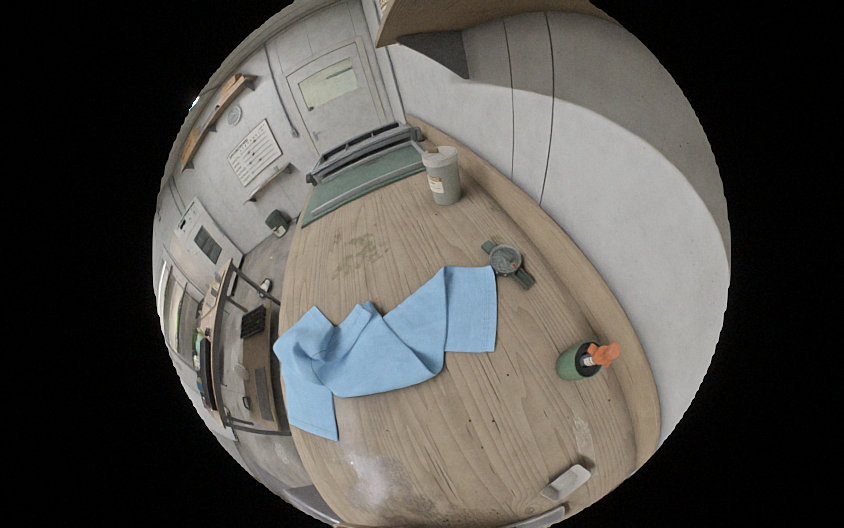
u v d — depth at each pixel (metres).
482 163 0.493
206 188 1.056
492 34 0.178
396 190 0.638
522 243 0.421
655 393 0.081
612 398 0.171
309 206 0.714
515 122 0.314
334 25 0.657
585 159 0.205
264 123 1.218
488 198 0.532
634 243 0.167
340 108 1.679
